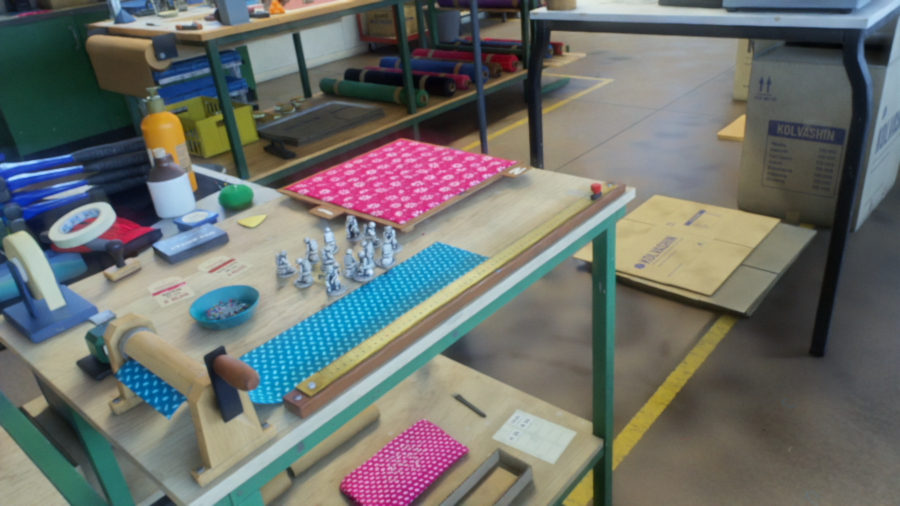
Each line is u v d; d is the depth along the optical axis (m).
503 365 2.090
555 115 4.369
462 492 1.301
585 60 5.677
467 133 4.208
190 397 0.637
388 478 1.342
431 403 1.565
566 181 1.262
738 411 1.817
